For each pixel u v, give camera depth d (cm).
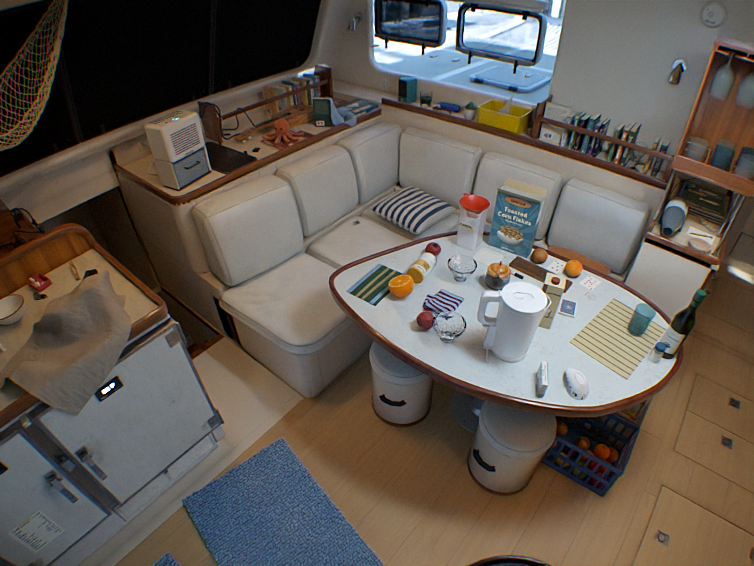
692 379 228.5
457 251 198.1
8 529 116.8
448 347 156.0
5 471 110.2
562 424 203.4
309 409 219.6
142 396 142.7
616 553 163.7
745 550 157.9
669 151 210.3
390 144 278.5
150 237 254.1
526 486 188.0
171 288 280.8
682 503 177.1
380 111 288.5
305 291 219.6
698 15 168.5
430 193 280.8
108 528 158.3
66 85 182.4
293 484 188.2
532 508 180.4
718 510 172.7
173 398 154.8
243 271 217.6
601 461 170.8
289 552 166.6
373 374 198.4
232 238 206.4
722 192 202.5
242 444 204.2
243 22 235.3
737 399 216.8
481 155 257.2
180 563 162.9
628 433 203.0
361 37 293.5
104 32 178.2
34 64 162.8
